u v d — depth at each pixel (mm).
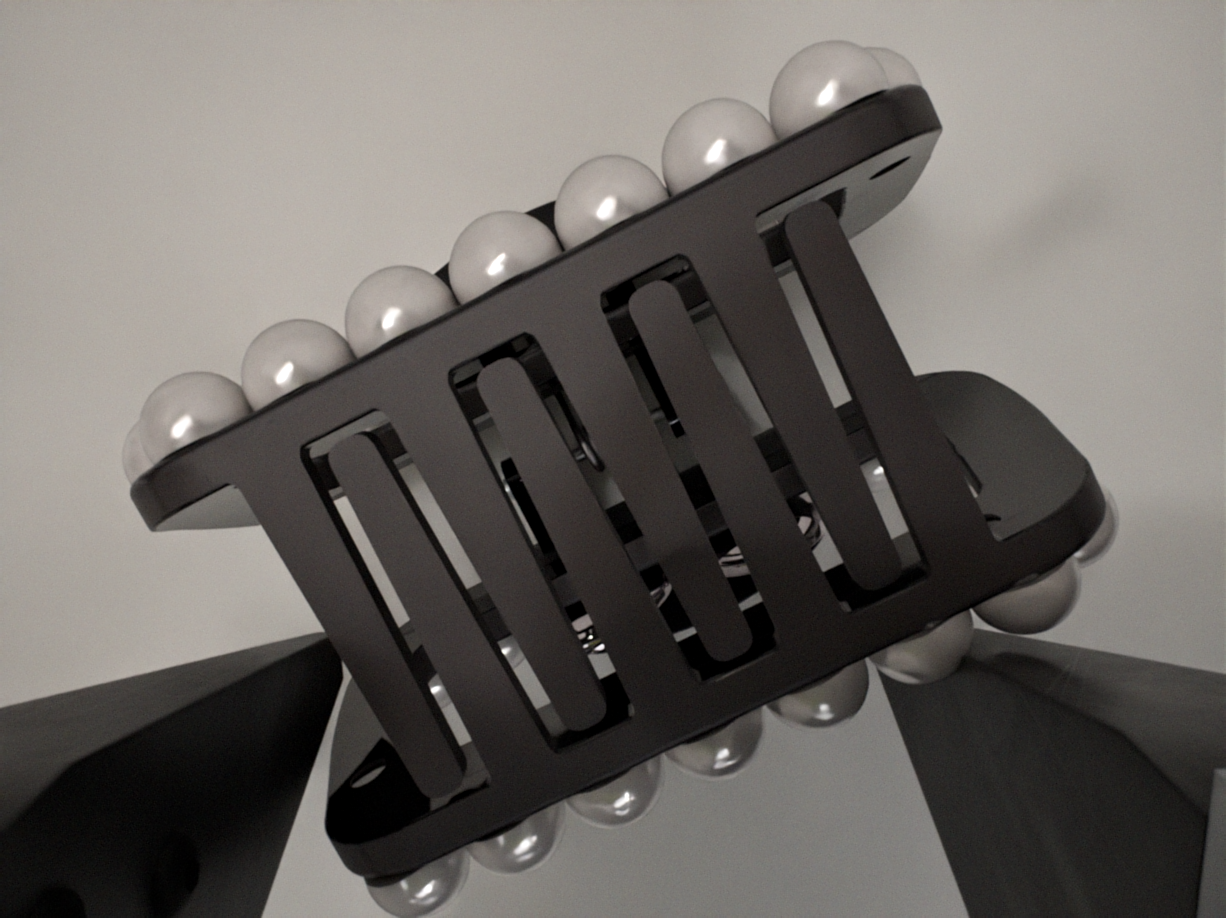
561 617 80
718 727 82
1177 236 144
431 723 82
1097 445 148
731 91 141
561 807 87
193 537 151
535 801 83
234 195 143
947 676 83
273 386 78
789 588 80
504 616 80
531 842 84
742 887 159
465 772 84
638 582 80
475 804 83
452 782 83
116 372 147
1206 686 67
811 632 80
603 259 76
